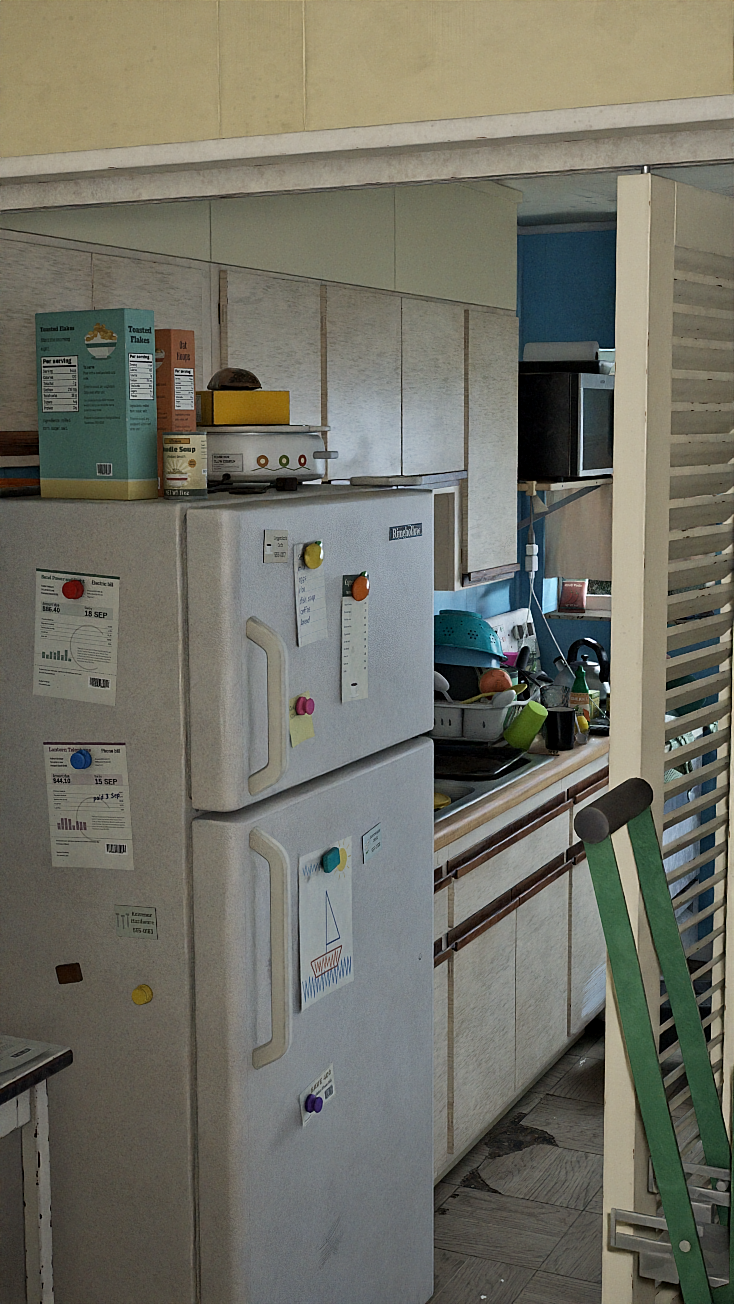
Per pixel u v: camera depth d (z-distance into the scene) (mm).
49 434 2651
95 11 1459
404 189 4139
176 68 1432
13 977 2726
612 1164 1415
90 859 2629
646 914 1390
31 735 2652
